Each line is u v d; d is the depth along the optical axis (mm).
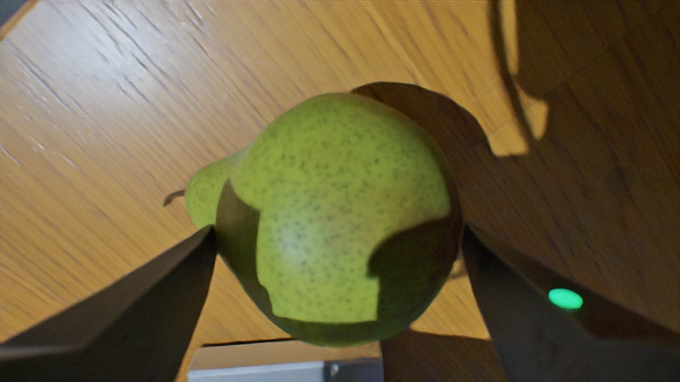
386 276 96
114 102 152
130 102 153
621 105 160
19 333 74
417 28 148
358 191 94
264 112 156
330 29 147
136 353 85
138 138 157
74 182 162
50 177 161
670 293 192
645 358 61
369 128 103
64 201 165
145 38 145
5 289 177
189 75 150
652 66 156
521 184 170
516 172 168
